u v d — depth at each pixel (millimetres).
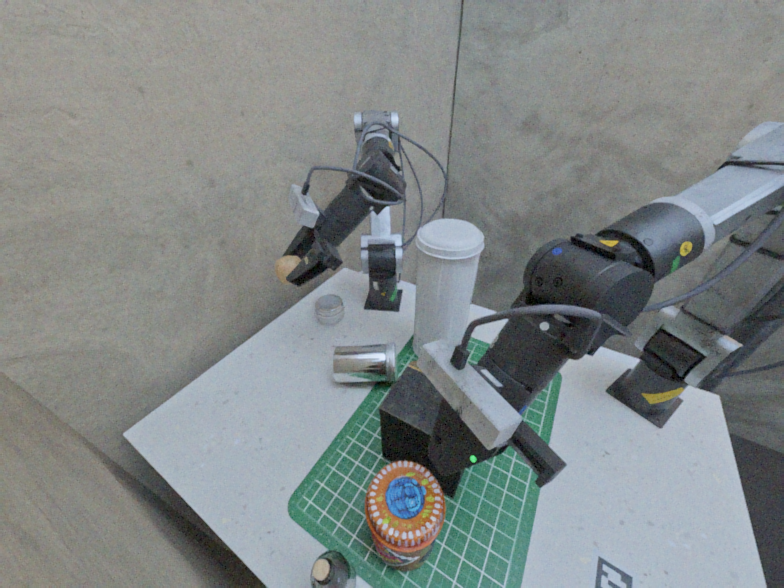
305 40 633
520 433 257
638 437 491
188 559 393
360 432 505
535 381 251
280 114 637
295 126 677
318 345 665
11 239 380
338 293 811
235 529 406
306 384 586
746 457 1335
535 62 1088
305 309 762
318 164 769
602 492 431
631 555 377
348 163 863
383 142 508
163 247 528
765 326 1069
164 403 560
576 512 413
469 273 486
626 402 536
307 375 602
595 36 978
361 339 676
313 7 625
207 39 488
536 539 391
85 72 389
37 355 434
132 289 508
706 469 452
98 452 507
